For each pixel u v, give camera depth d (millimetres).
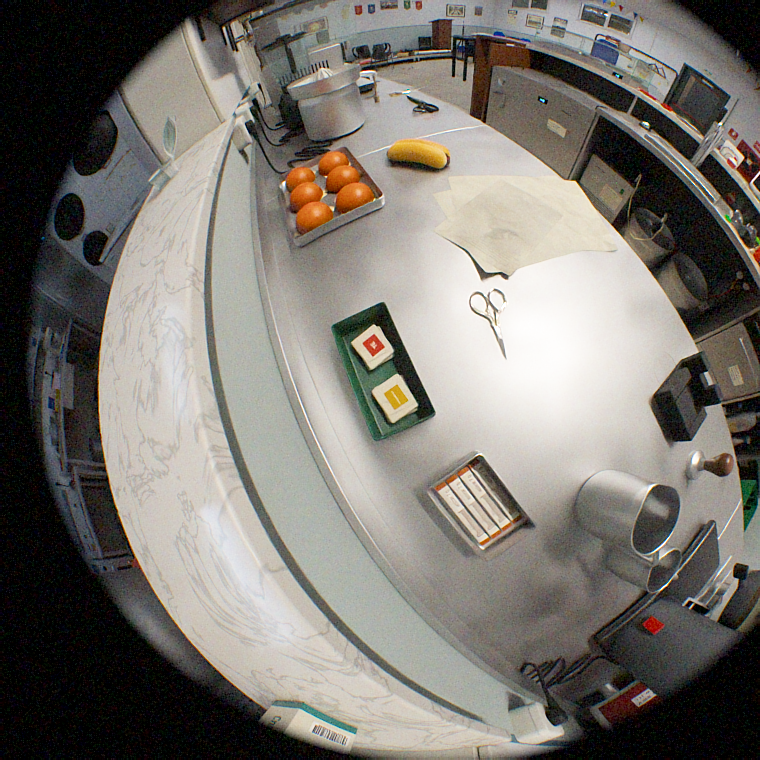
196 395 89
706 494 248
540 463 285
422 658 110
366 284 356
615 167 1045
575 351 330
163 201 153
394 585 187
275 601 59
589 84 957
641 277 375
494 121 1497
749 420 731
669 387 281
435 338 332
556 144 1211
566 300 354
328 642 55
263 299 282
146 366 90
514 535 241
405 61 3541
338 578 134
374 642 97
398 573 194
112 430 71
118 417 76
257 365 214
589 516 226
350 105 425
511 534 248
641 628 130
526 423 300
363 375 314
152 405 83
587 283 365
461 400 309
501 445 292
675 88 1532
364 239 382
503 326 339
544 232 392
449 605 221
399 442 292
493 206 407
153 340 96
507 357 326
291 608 59
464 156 462
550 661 161
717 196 563
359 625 104
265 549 76
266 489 136
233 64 269
